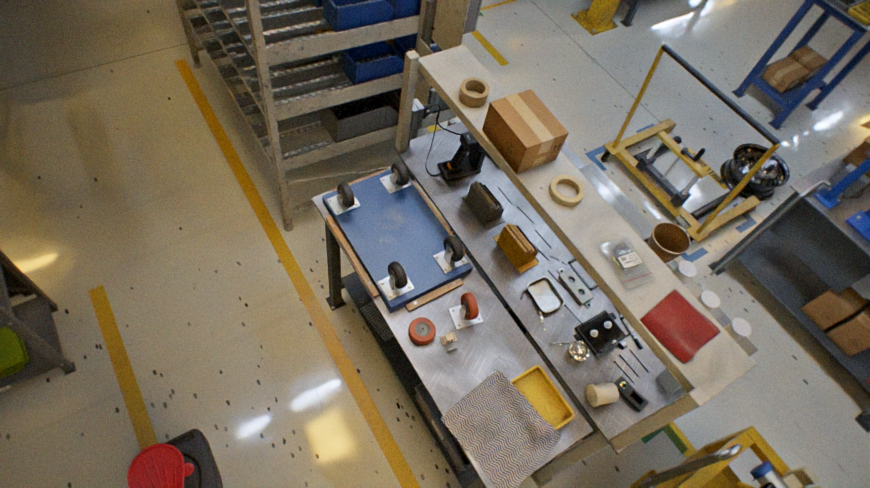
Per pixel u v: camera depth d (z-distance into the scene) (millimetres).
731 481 2381
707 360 1498
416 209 2181
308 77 2652
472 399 1829
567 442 1789
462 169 2357
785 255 3236
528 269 2138
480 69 2058
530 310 2041
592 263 1631
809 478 2009
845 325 2847
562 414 1833
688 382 1430
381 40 2467
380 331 2671
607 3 4386
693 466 2011
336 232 2108
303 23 2353
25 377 2442
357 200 2171
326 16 2363
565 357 1953
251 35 2075
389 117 2947
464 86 1923
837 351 2914
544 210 1687
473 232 2206
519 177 1784
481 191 2168
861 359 2905
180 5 3393
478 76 2034
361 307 2730
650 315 1537
